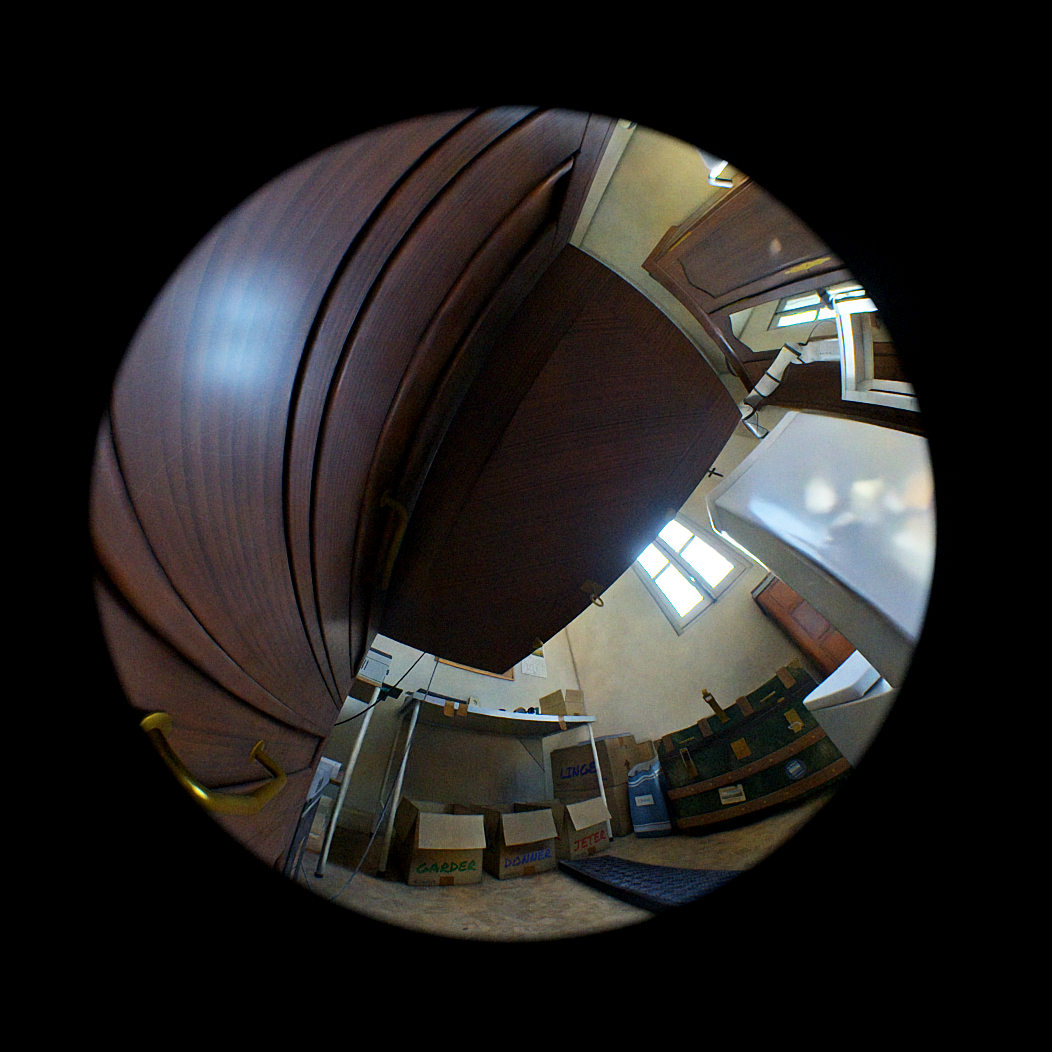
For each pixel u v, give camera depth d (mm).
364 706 889
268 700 62
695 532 1564
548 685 1715
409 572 373
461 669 1482
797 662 311
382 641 1321
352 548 154
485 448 273
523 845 297
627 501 305
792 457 173
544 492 299
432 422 199
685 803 299
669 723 924
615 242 903
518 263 108
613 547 350
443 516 319
